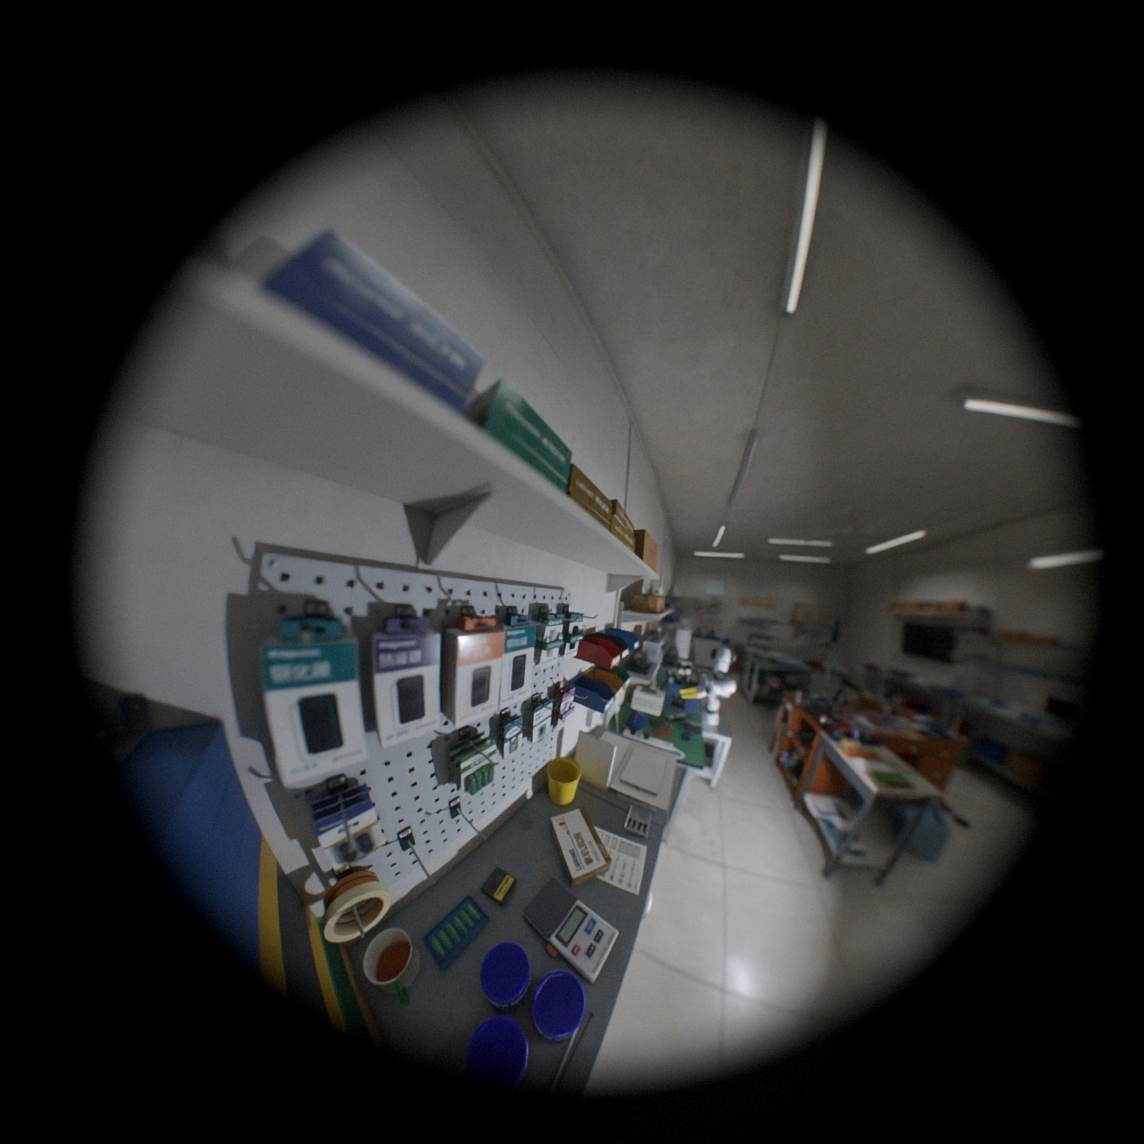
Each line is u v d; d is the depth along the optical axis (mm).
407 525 263
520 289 318
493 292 265
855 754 611
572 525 313
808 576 3793
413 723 222
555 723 591
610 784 618
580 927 168
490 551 415
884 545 1749
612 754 619
